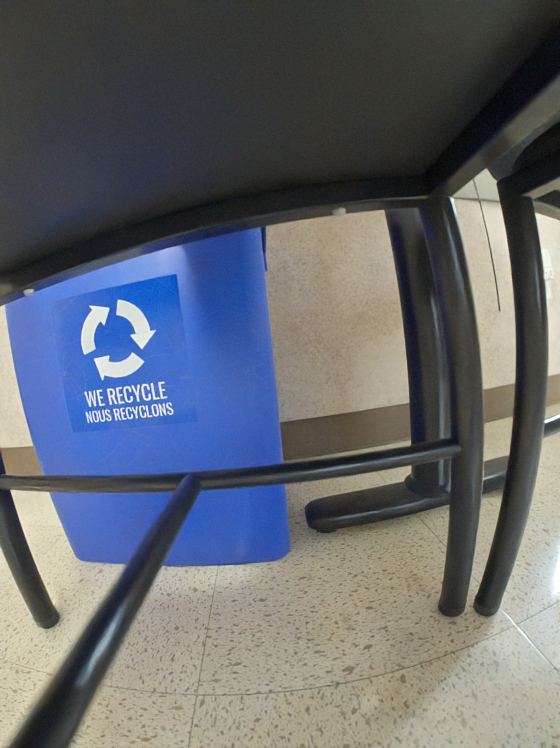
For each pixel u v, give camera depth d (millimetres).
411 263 379
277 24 62
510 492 199
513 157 153
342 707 159
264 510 362
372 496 432
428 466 404
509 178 165
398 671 181
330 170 171
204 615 286
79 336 338
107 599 94
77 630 250
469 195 675
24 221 144
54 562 377
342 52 76
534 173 143
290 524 464
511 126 91
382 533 397
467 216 695
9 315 336
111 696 173
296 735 140
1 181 102
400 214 374
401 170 175
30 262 200
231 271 326
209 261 325
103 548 377
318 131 129
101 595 315
